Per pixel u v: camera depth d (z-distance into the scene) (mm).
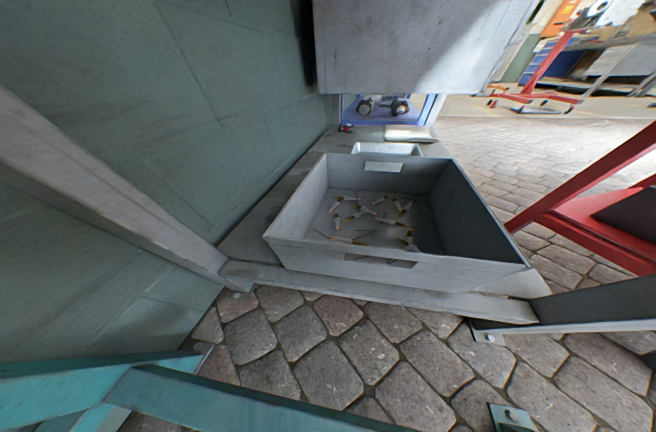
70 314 220
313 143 1002
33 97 171
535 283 314
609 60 2809
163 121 279
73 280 217
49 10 171
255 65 450
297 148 803
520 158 1128
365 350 377
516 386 330
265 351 379
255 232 425
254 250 382
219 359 369
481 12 484
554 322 252
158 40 254
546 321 262
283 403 214
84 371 194
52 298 204
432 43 547
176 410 205
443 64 582
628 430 289
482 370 349
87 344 242
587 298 223
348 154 441
